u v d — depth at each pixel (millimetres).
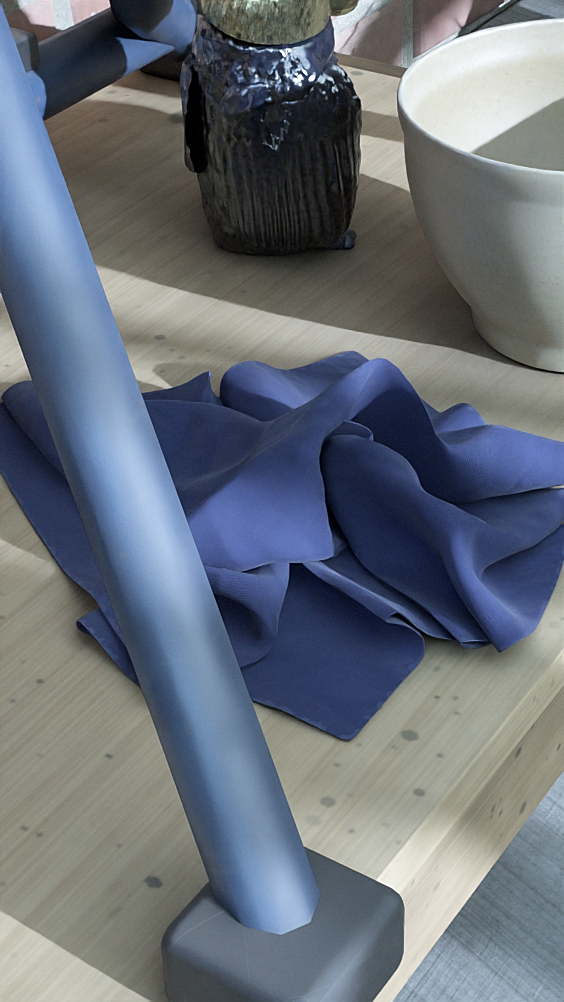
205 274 812
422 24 1431
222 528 597
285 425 623
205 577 472
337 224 805
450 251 702
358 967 452
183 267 819
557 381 728
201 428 668
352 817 530
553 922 701
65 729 565
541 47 772
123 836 526
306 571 622
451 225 690
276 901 457
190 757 461
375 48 1379
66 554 639
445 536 586
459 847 573
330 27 780
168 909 503
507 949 691
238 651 587
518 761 598
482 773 558
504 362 741
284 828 463
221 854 459
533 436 646
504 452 640
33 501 667
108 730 564
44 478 679
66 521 656
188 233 847
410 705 570
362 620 601
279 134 777
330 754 552
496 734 558
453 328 765
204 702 461
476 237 681
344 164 789
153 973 484
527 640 594
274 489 598
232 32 753
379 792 538
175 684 462
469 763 547
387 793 538
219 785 459
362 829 526
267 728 563
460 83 761
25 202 471
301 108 770
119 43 881
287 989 442
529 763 609
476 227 678
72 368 467
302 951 451
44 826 531
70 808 537
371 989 464
